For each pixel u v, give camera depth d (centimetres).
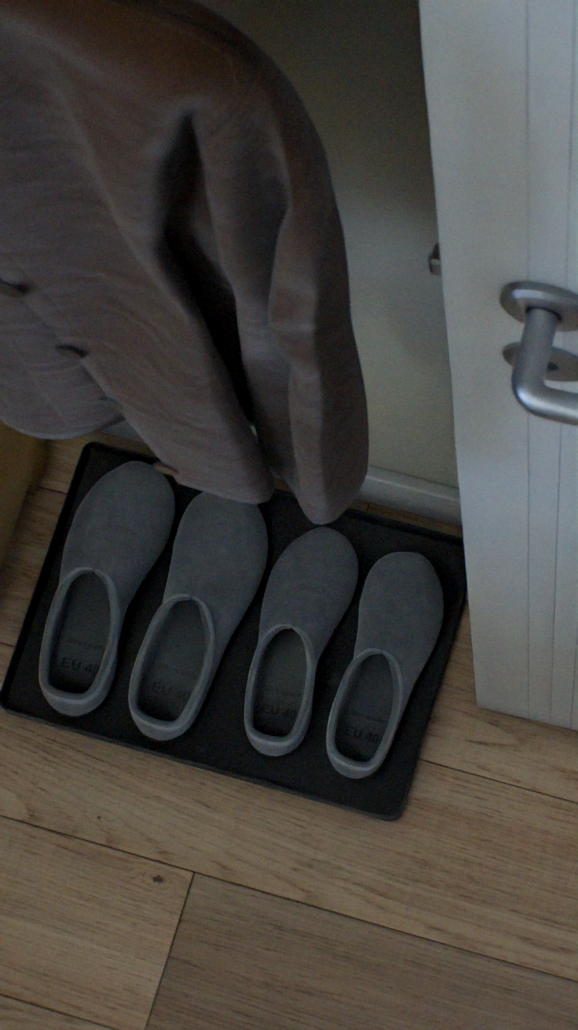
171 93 111.8
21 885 243.3
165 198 123.9
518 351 142.7
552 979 236.4
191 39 110.3
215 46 110.7
